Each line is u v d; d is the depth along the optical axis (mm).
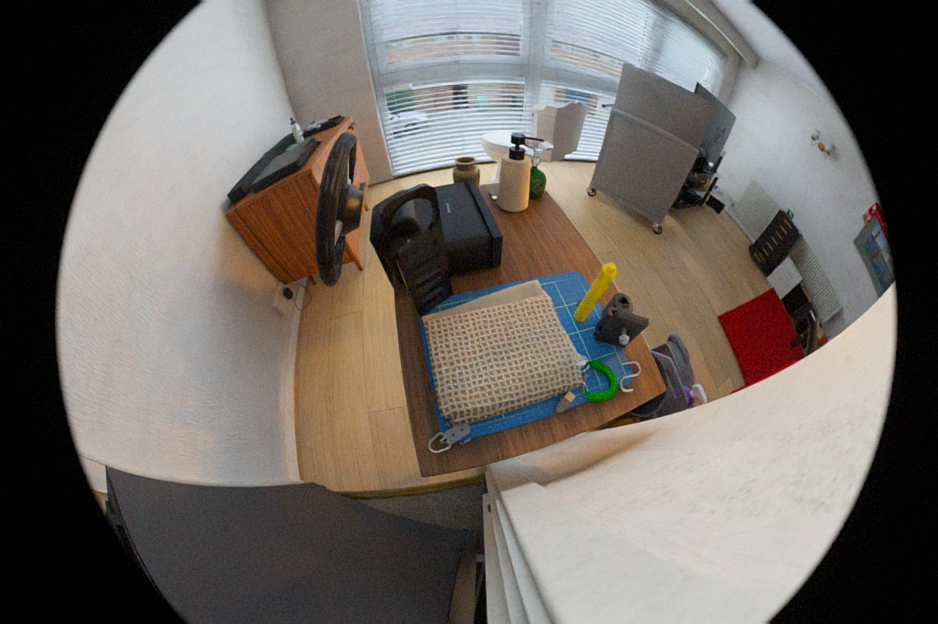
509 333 326
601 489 184
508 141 1297
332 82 874
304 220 737
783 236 931
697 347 970
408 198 207
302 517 386
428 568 349
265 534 227
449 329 330
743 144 1081
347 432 832
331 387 924
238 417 514
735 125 1031
